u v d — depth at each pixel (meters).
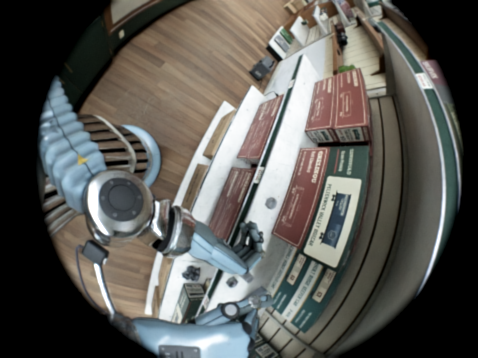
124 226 0.070
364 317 0.145
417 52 0.223
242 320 0.089
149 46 0.739
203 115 1.118
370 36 0.488
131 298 0.619
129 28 0.478
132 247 0.747
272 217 0.366
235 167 0.716
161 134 0.919
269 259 0.372
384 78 0.416
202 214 0.655
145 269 0.783
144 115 0.824
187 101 1.022
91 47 0.267
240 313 0.098
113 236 0.059
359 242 0.316
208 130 1.037
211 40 1.078
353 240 0.220
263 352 0.203
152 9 0.505
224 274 0.276
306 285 0.295
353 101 0.325
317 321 0.242
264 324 0.353
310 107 0.470
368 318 0.117
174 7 0.739
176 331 0.052
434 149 0.092
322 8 0.980
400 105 0.318
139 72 0.743
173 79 0.927
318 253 0.239
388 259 0.215
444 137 0.060
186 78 0.992
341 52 0.708
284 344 0.231
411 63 0.105
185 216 0.130
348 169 0.276
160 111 0.898
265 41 1.535
